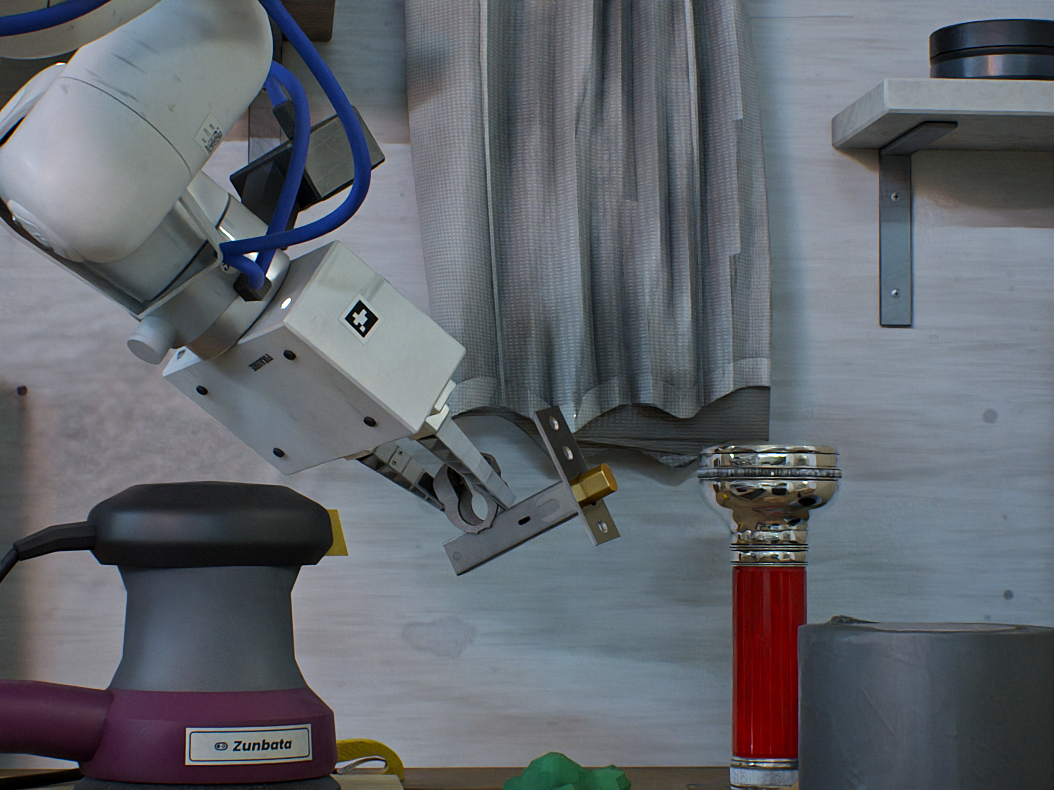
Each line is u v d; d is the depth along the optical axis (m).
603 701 1.629
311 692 1.231
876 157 1.660
